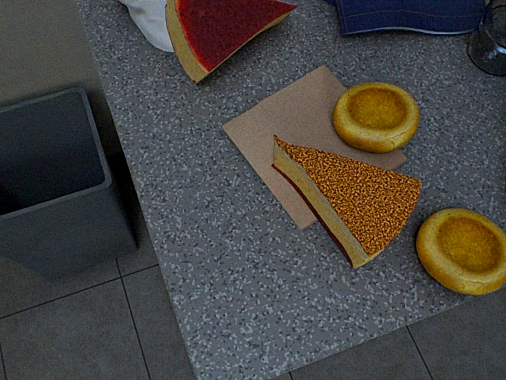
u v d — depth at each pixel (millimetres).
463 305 1145
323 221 410
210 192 430
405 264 410
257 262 408
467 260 373
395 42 498
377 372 1084
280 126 452
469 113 468
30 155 959
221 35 434
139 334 1102
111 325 1108
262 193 431
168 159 442
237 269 405
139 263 1164
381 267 409
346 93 435
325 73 473
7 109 828
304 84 468
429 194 435
